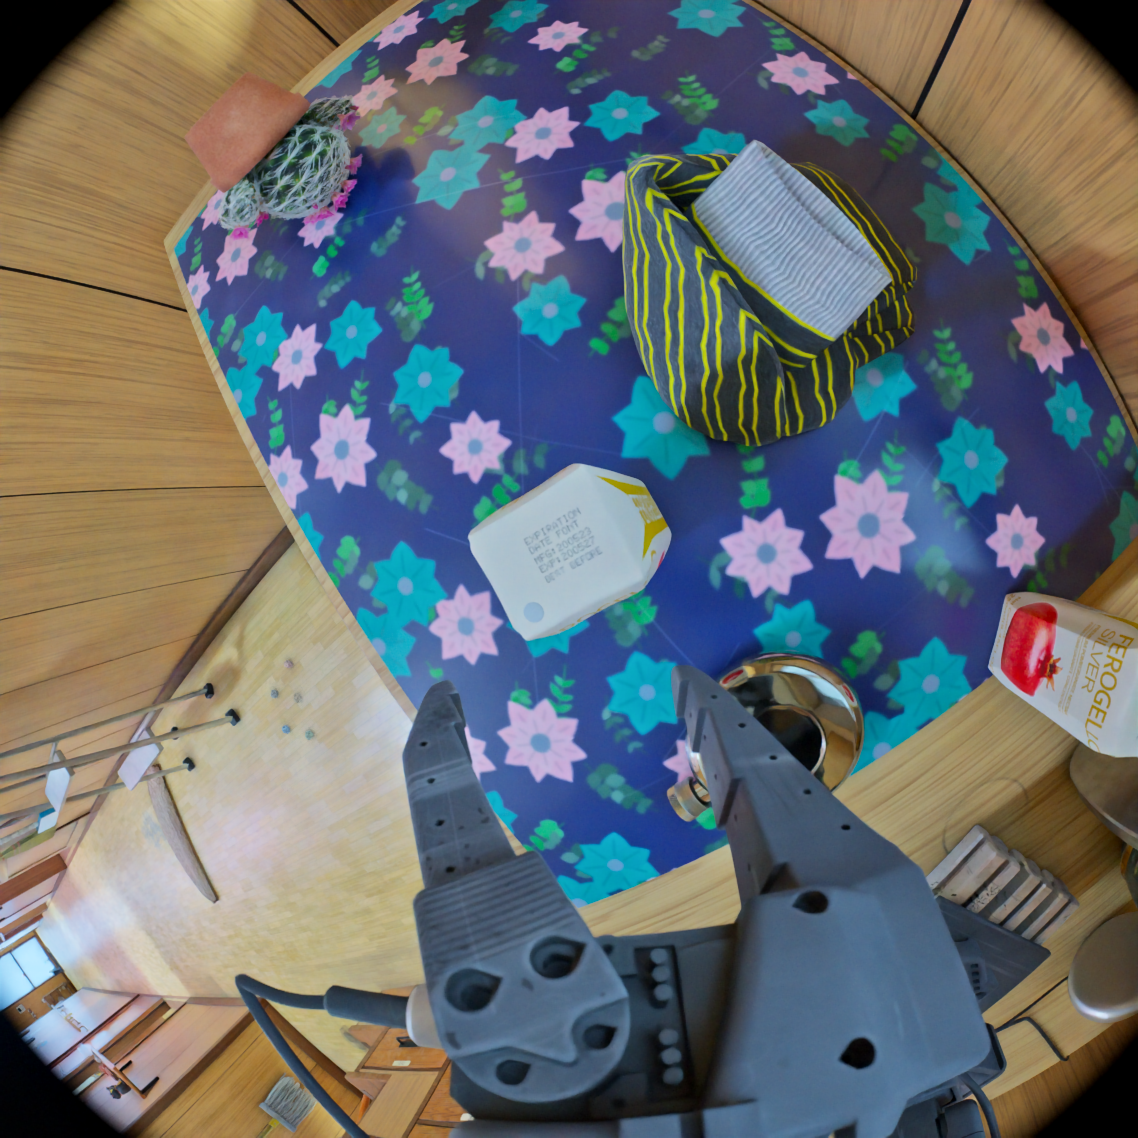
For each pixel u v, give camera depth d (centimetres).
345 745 121.0
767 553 22.6
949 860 21.4
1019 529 19.4
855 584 21.8
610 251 22.4
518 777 26.9
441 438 25.5
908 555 21.1
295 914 140.3
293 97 18.1
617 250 22.3
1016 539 19.5
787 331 16.6
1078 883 19.6
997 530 19.8
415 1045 97.0
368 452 26.6
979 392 19.2
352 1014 5.6
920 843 22.3
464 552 25.9
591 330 23.1
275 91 17.0
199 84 21.9
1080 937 19.5
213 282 28.4
